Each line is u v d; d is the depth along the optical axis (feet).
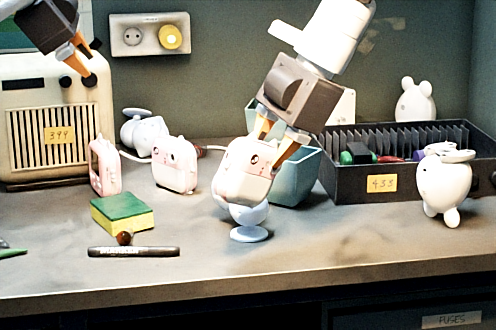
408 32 6.208
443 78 6.366
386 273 4.181
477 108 6.309
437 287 4.391
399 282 4.340
